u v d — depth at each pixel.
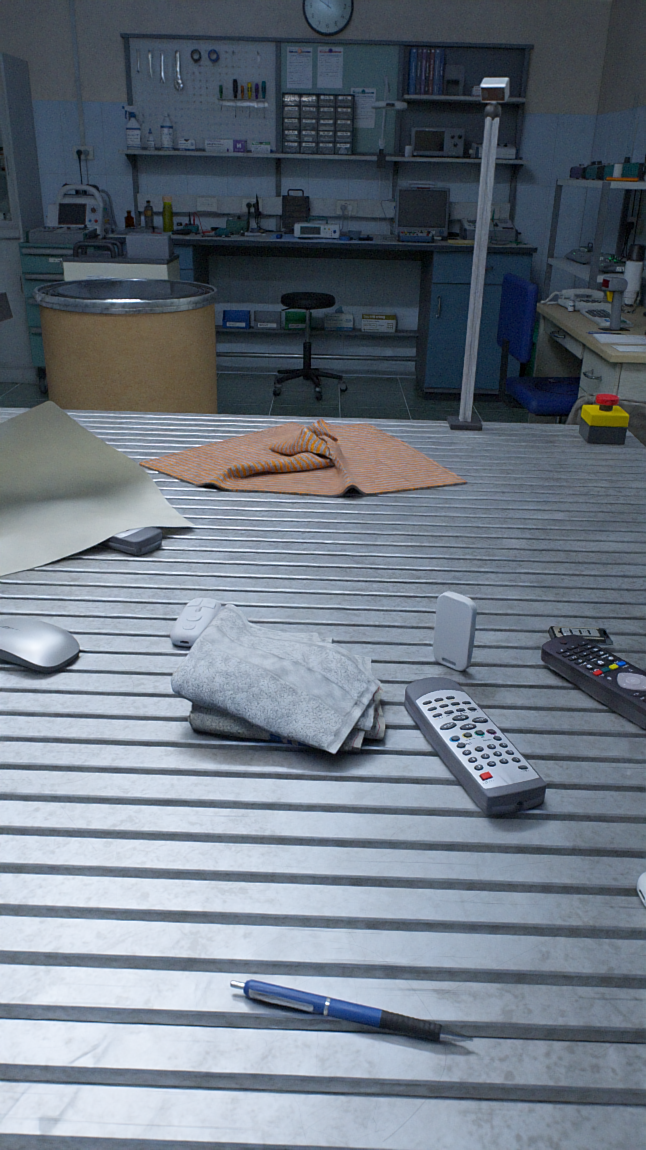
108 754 0.726
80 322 2.654
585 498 1.325
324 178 5.469
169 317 2.689
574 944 0.559
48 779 0.695
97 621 0.935
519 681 0.845
